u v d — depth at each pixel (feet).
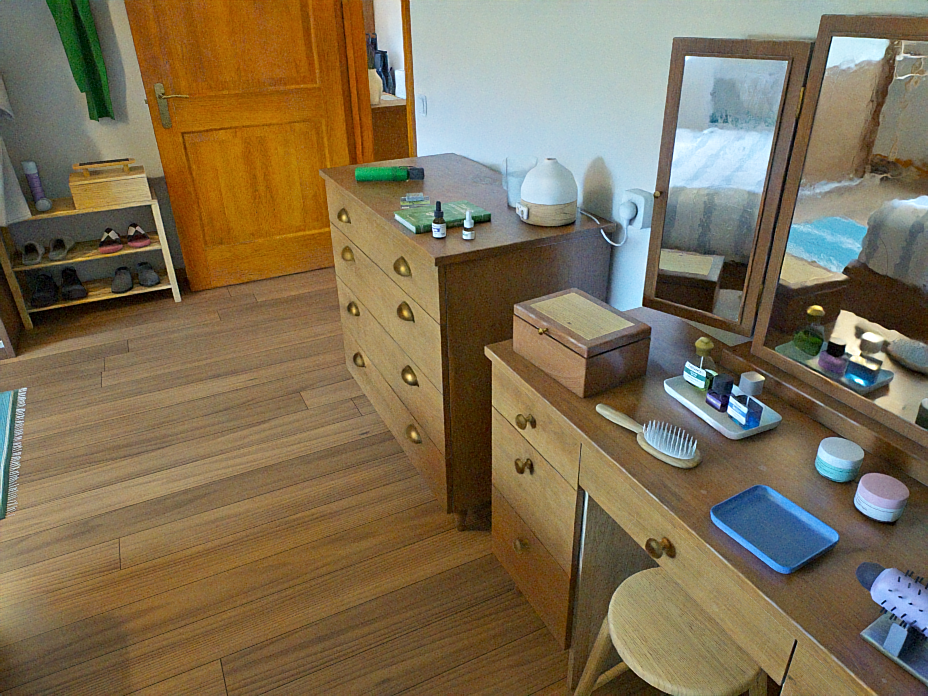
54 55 10.447
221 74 10.928
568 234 5.539
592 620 4.893
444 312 5.379
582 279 5.873
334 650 5.540
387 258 6.254
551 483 4.530
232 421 8.527
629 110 5.332
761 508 3.334
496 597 5.991
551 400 4.254
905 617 2.562
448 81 8.100
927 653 2.581
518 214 5.803
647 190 5.353
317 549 6.546
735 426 3.954
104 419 8.620
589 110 5.787
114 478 7.564
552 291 5.779
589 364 4.157
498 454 5.241
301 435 8.231
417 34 8.595
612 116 5.533
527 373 4.556
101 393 9.185
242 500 7.197
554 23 5.956
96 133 11.130
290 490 7.327
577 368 4.221
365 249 6.843
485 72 7.250
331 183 7.288
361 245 6.942
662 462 3.682
